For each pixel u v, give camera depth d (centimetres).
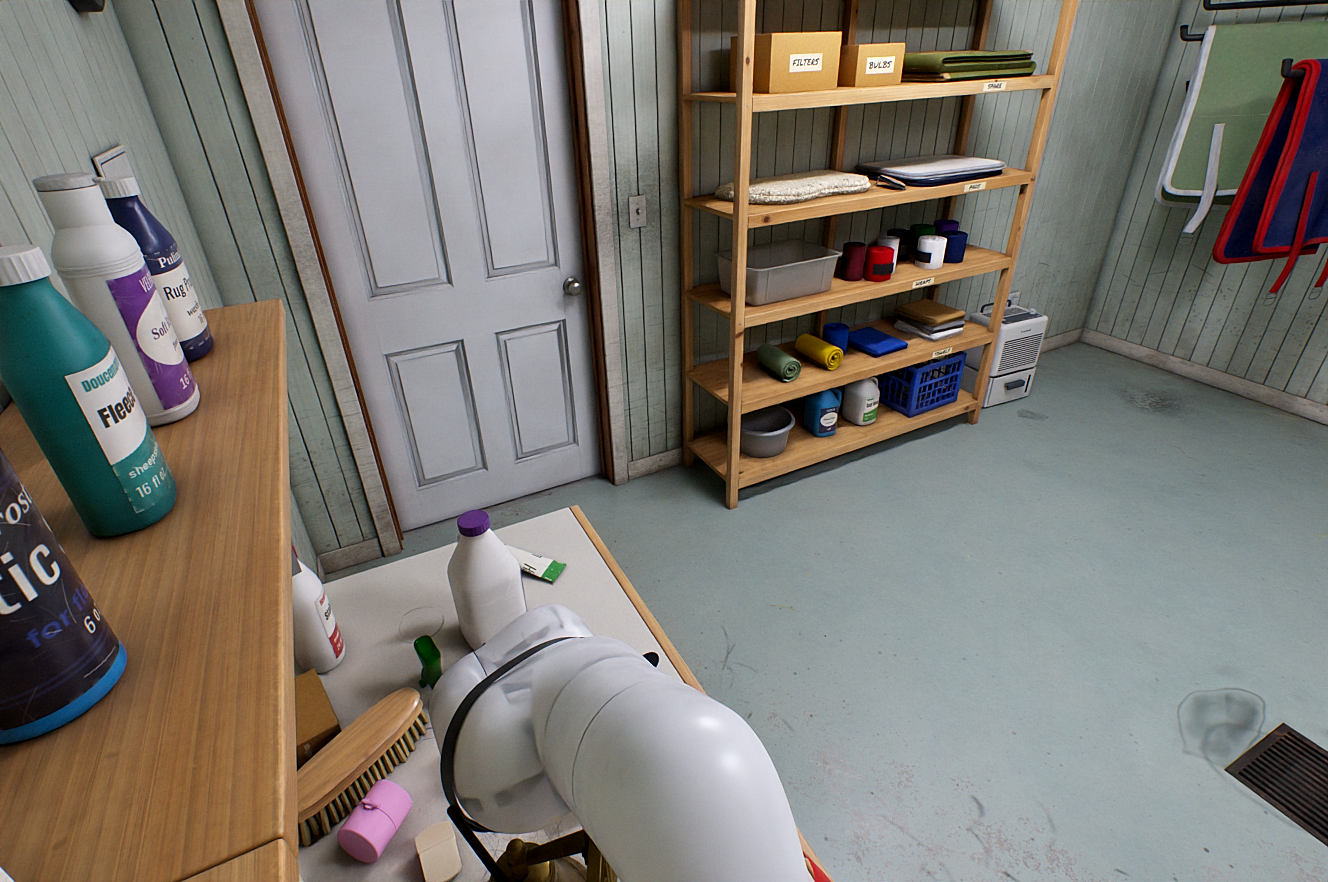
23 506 30.4
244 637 37.8
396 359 242.3
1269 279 329.3
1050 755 179.5
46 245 86.1
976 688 198.9
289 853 28.0
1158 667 203.2
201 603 40.3
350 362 224.9
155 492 46.9
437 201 225.2
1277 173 246.3
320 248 211.7
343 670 100.8
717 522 273.3
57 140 100.4
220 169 186.2
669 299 271.4
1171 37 340.8
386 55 200.9
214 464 54.5
